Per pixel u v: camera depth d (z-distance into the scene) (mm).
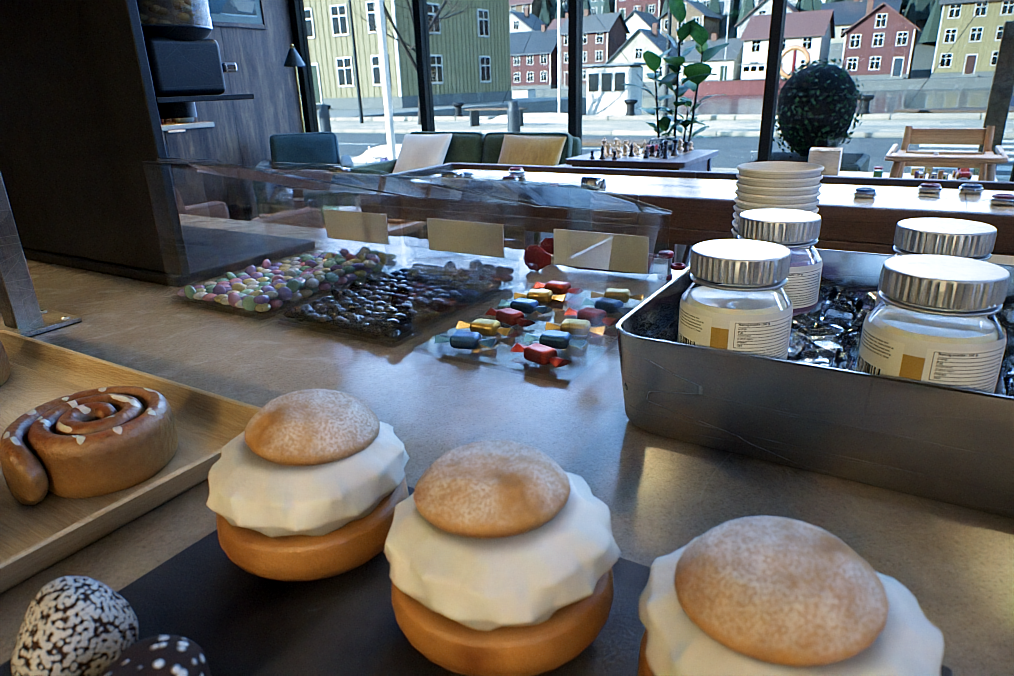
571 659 235
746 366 359
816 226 491
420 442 414
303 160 5320
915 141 3135
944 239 434
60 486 355
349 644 256
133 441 363
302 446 276
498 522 225
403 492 308
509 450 252
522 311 623
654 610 205
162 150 721
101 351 580
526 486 233
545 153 4352
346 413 292
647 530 326
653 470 376
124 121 728
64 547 311
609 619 264
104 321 657
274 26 5426
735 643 179
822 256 566
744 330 396
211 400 440
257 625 267
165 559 318
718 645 185
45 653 226
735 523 211
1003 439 309
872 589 185
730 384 368
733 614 182
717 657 183
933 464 330
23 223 915
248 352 566
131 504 333
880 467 344
